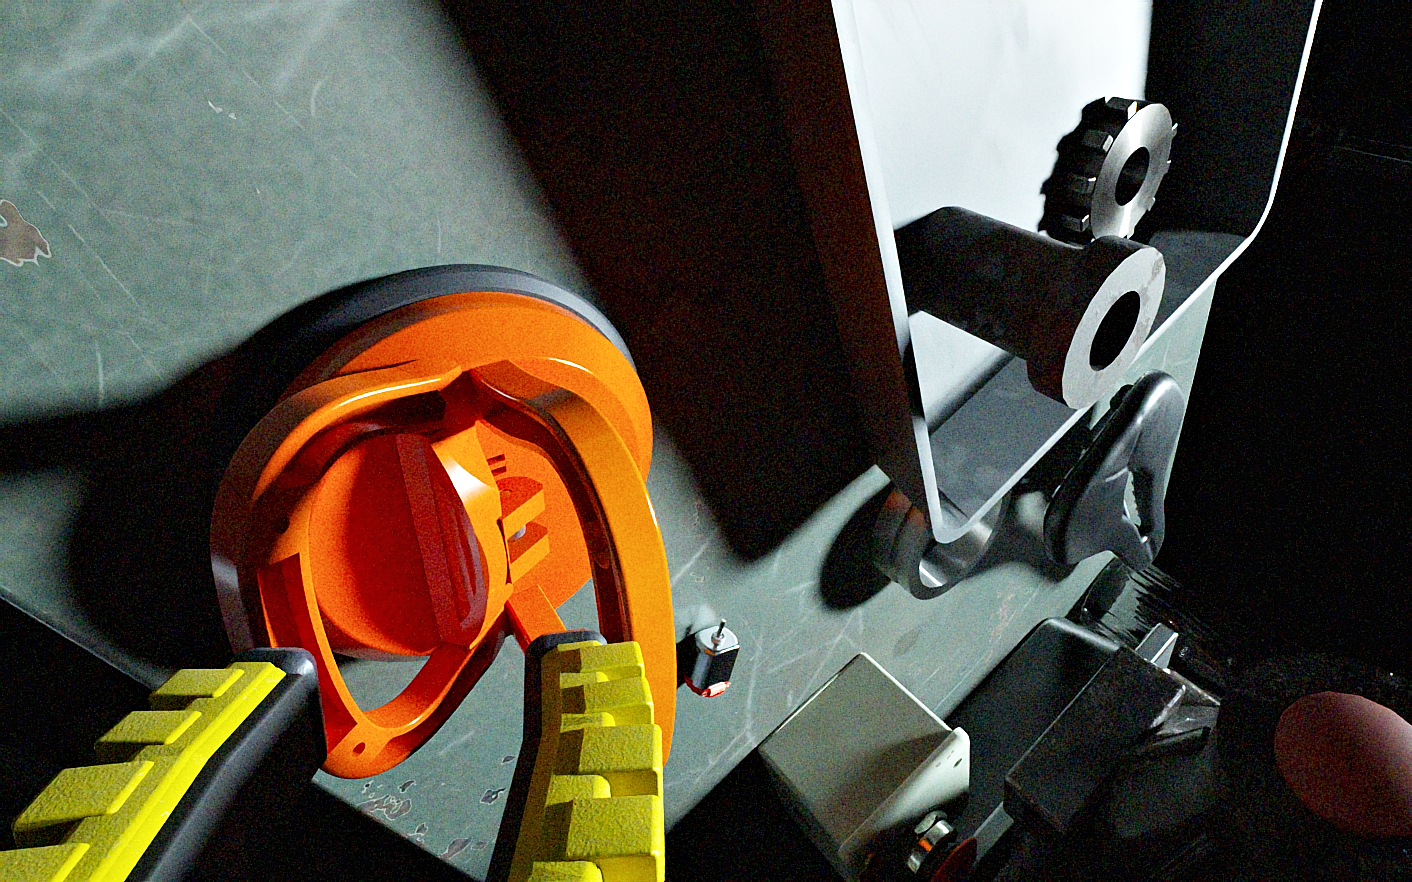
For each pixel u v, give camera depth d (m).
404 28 0.163
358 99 0.164
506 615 0.218
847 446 0.341
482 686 0.266
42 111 0.134
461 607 0.198
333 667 0.164
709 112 0.220
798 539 0.350
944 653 0.532
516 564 0.193
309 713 0.126
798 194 0.256
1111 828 0.406
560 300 0.207
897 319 0.236
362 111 0.165
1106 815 0.415
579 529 0.221
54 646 0.658
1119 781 0.420
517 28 0.177
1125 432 0.429
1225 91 0.372
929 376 0.352
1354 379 4.077
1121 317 0.276
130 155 0.144
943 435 0.364
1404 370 5.154
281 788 0.117
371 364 0.168
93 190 0.143
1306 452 4.137
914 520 0.370
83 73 0.135
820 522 0.355
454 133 0.179
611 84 0.198
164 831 0.092
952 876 0.384
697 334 0.256
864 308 0.258
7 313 0.143
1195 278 0.391
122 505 0.170
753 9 0.208
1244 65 0.358
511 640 0.265
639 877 0.088
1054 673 0.597
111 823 0.091
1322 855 0.277
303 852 0.940
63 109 0.135
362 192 0.173
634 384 0.218
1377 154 1.190
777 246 0.260
